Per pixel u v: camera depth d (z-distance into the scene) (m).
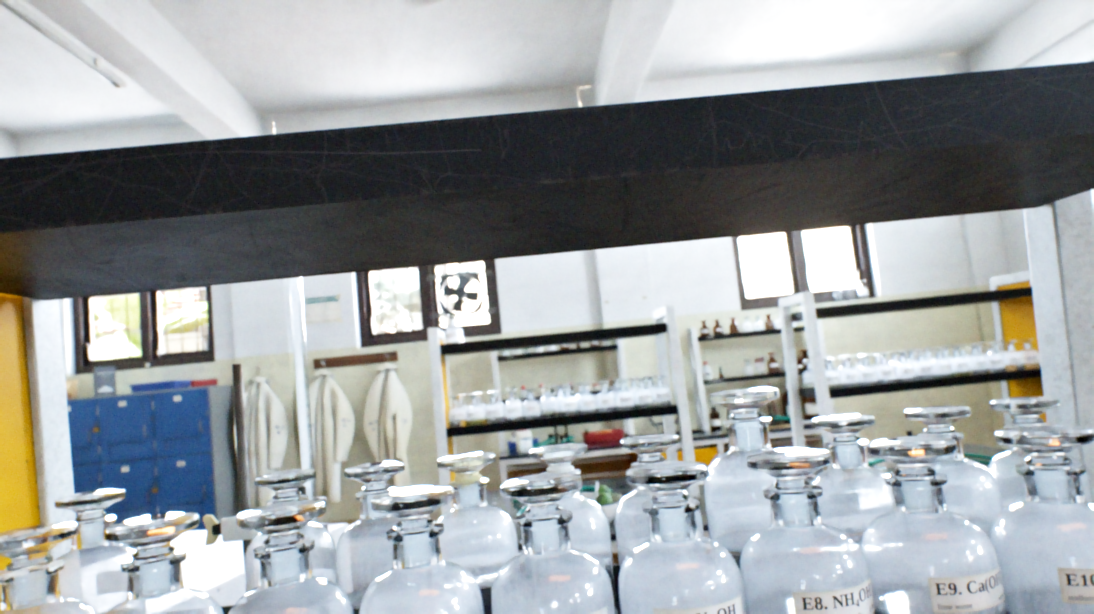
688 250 5.698
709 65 5.567
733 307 5.660
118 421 5.060
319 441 5.371
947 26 5.291
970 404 5.621
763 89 5.777
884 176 0.477
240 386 0.750
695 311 5.652
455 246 0.574
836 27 5.120
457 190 0.406
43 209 0.398
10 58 4.412
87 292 0.622
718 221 0.579
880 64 5.817
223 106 4.897
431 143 0.403
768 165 0.418
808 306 2.882
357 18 4.340
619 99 5.185
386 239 0.521
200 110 4.653
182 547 2.215
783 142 0.410
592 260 5.676
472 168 0.405
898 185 0.509
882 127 0.412
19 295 0.604
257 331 5.509
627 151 0.408
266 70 4.908
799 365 5.625
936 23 5.221
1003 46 5.428
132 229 0.421
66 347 5.536
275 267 0.589
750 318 5.654
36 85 4.800
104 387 5.201
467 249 0.593
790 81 5.788
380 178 0.404
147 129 5.647
